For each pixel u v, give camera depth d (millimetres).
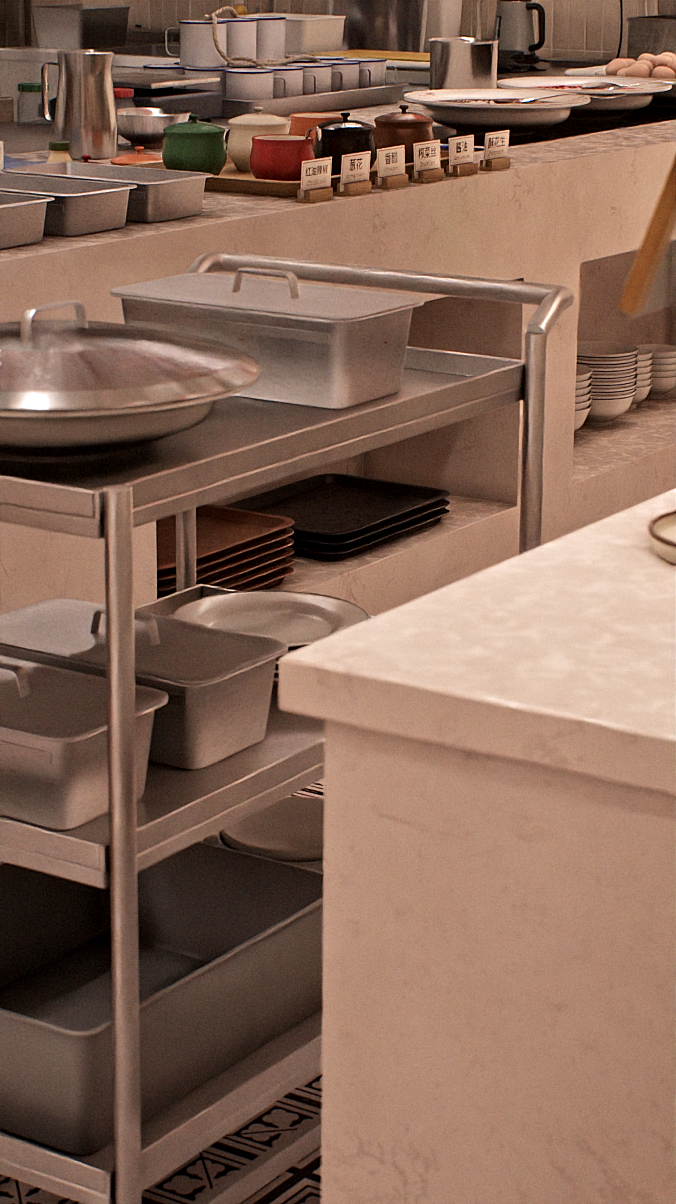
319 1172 2920
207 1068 2644
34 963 2919
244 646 2663
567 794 1695
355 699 1755
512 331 4938
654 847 1667
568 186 4992
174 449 2520
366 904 1808
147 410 2358
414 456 5127
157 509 2311
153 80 5532
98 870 2334
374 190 4461
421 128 4722
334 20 8897
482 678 1738
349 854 1807
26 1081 2502
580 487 5238
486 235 4753
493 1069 1779
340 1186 1880
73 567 3862
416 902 1784
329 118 4811
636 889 1681
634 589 1960
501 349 4961
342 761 1792
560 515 5182
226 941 2925
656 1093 1709
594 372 5676
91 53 4857
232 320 2747
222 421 2652
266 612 2985
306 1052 2683
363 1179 1867
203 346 2529
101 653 2635
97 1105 2484
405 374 2912
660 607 1912
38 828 2365
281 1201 2855
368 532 4647
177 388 2384
